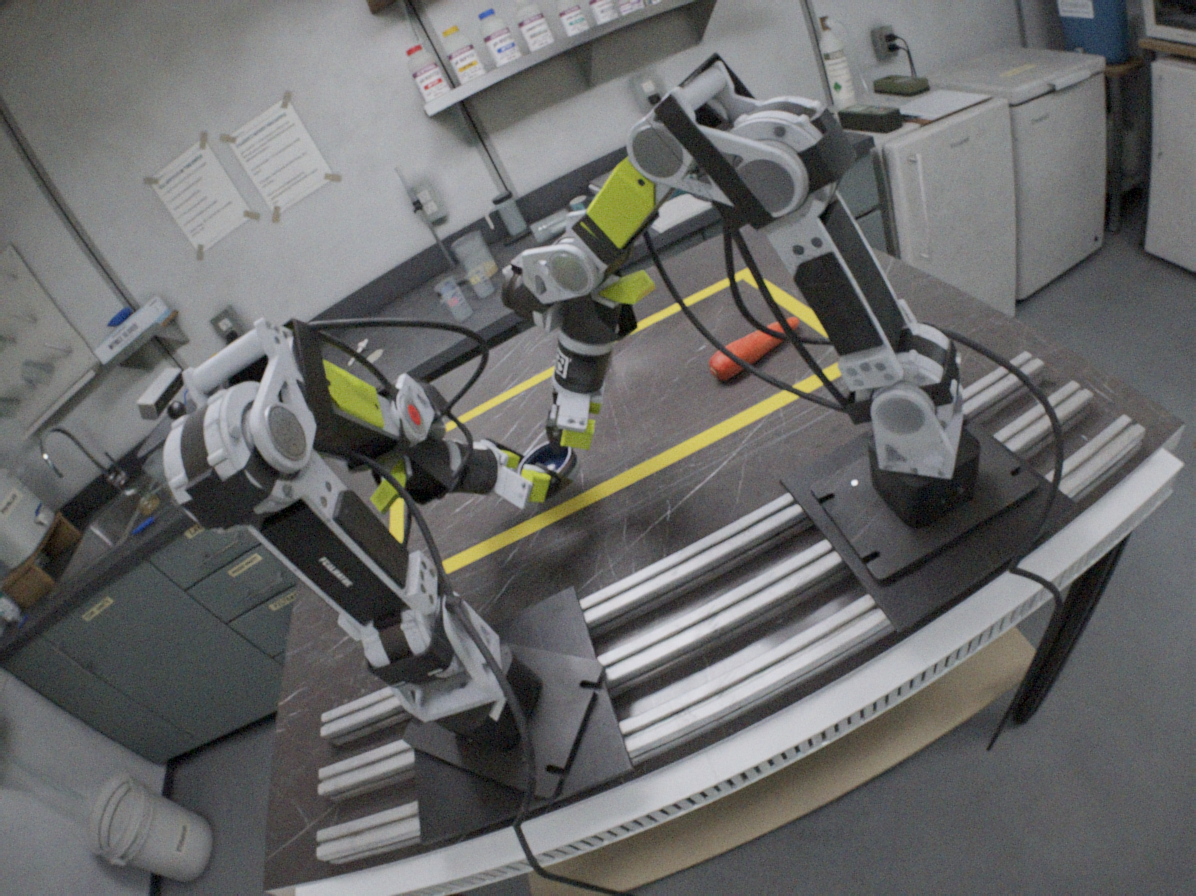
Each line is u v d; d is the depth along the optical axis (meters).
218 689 1.563
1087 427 0.476
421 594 0.383
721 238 1.130
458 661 0.405
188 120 1.241
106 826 1.270
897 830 0.919
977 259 1.566
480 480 0.587
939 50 1.761
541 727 0.453
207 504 0.272
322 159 1.433
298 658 0.697
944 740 1.009
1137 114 1.757
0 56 0.888
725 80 0.348
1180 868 0.555
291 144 1.380
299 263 1.566
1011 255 1.605
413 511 0.429
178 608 1.361
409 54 1.243
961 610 0.422
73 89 1.053
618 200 0.399
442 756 0.463
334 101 1.362
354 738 0.560
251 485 0.276
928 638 0.419
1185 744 0.715
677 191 1.345
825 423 0.645
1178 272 1.568
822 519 0.508
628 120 1.643
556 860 0.434
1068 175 1.564
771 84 1.694
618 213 0.408
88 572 1.258
